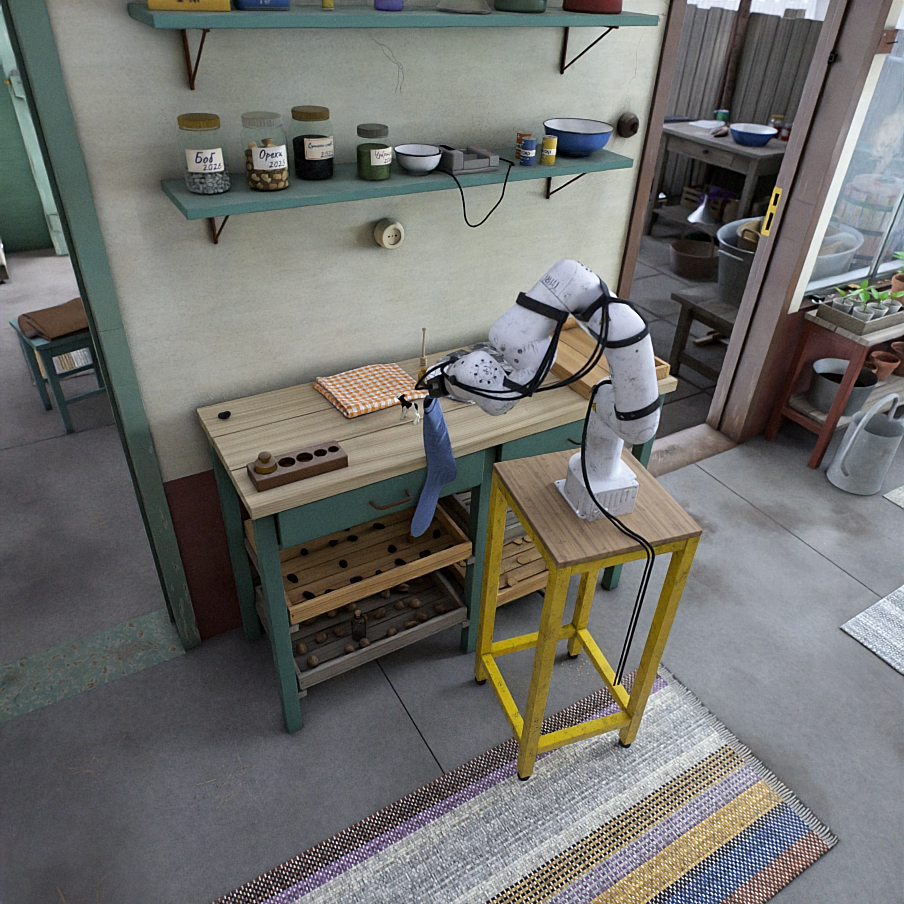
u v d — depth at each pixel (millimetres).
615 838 1711
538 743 1757
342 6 1405
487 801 1771
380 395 1760
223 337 1673
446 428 1546
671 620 1620
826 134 2429
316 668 1837
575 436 1835
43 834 1667
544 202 1939
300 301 1725
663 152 5058
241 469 1523
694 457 3018
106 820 1699
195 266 1555
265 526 1490
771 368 2965
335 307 1782
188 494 1849
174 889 1584
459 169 1551
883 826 1768
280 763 1835
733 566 2501
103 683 2005
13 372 3369
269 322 1713
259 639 2155
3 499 2626
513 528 1939
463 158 1593
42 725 1893
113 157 1370
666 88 1932
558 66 1748
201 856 1643
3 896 1558
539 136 1823
